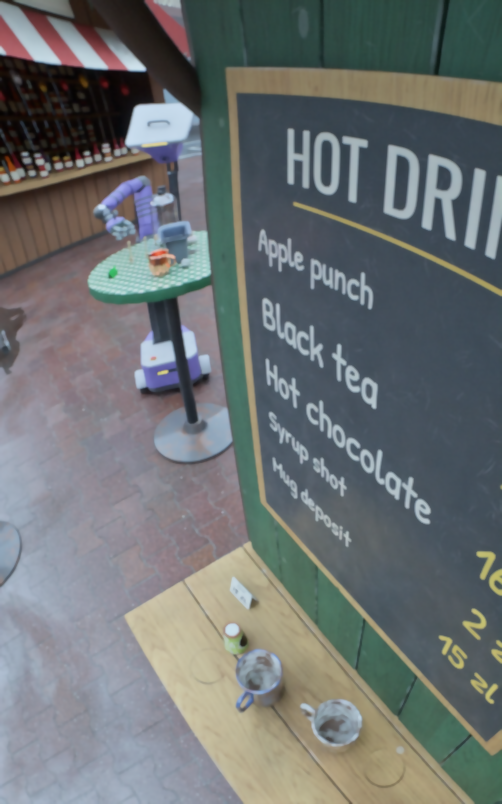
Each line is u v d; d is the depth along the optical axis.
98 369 3.108
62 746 1.662
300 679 0.934
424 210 0.285
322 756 0.846
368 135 0.273
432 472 0.436
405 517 0.509
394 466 0.480
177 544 2.266
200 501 2.422
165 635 0.975
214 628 0.991
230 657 0.954
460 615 0.513
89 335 3.405
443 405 0.381
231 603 1.025
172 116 1.675
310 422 0.573
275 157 0.360
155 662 0.938
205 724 0.871
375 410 0.459
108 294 1.683
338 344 0.451
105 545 2.249
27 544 2.231
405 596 0.594
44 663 1.869
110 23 0.337
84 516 2.348
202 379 3.012
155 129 1.686
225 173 0.451
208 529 2.322
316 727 0.828
